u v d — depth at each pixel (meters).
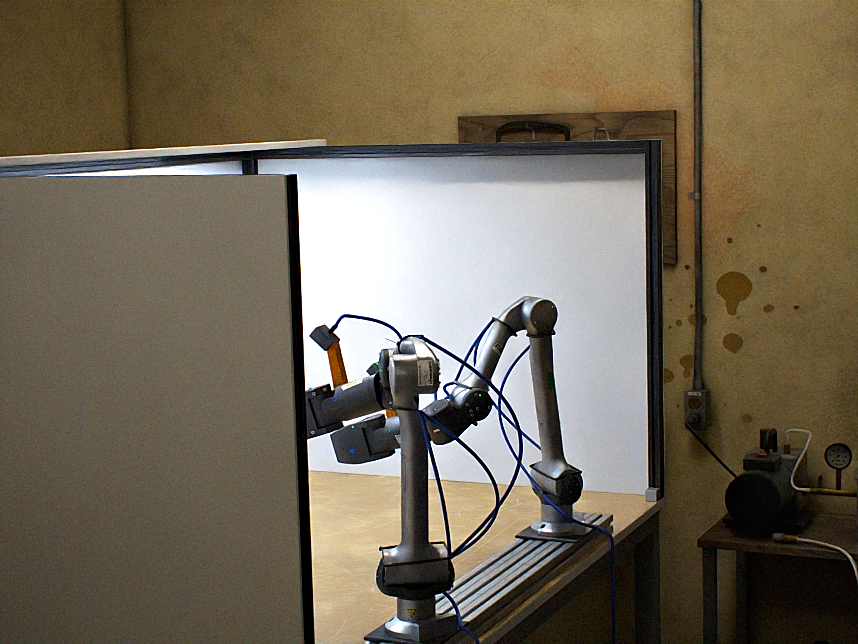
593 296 3.821
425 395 4.034
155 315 2.255
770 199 4.284
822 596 4.359
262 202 2.163
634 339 3.793
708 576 4.087
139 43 5.050
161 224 2.232
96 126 4.952
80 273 2.298
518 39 4.523
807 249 4.259
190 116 5.005
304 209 4.108
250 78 4.899
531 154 3.808
